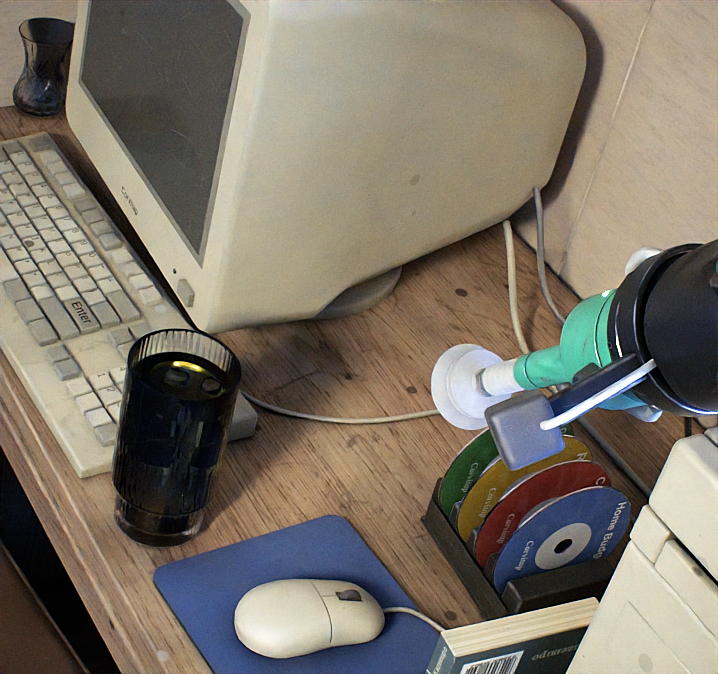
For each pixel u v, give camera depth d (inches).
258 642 40.34
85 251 52.30
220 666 40.49
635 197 55.70
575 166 58.35
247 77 43.03
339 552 44.89
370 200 48.65
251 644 40.51
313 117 44.27
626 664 31.27
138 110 50.33
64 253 52.05
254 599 41.13
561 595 43.43
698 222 53.06
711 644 28.98
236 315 48.02
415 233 51.55
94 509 44.32
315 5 41.81
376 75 44.38
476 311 56.47
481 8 47.67
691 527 28.95
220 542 44.39
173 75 47.41
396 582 44.63
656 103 53.86
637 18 53.90
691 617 29.38
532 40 49.69
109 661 76.69
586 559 44.64
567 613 35.22
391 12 43.14
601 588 44.25
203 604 42.12
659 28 53.02
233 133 44.34
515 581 43.12
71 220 53.53
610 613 31.52
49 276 50.99
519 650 34.48
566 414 21.95
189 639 41.20
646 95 54.23
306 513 46.13
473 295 57.25
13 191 54.41
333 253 48.35
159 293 51.11
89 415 46.19
